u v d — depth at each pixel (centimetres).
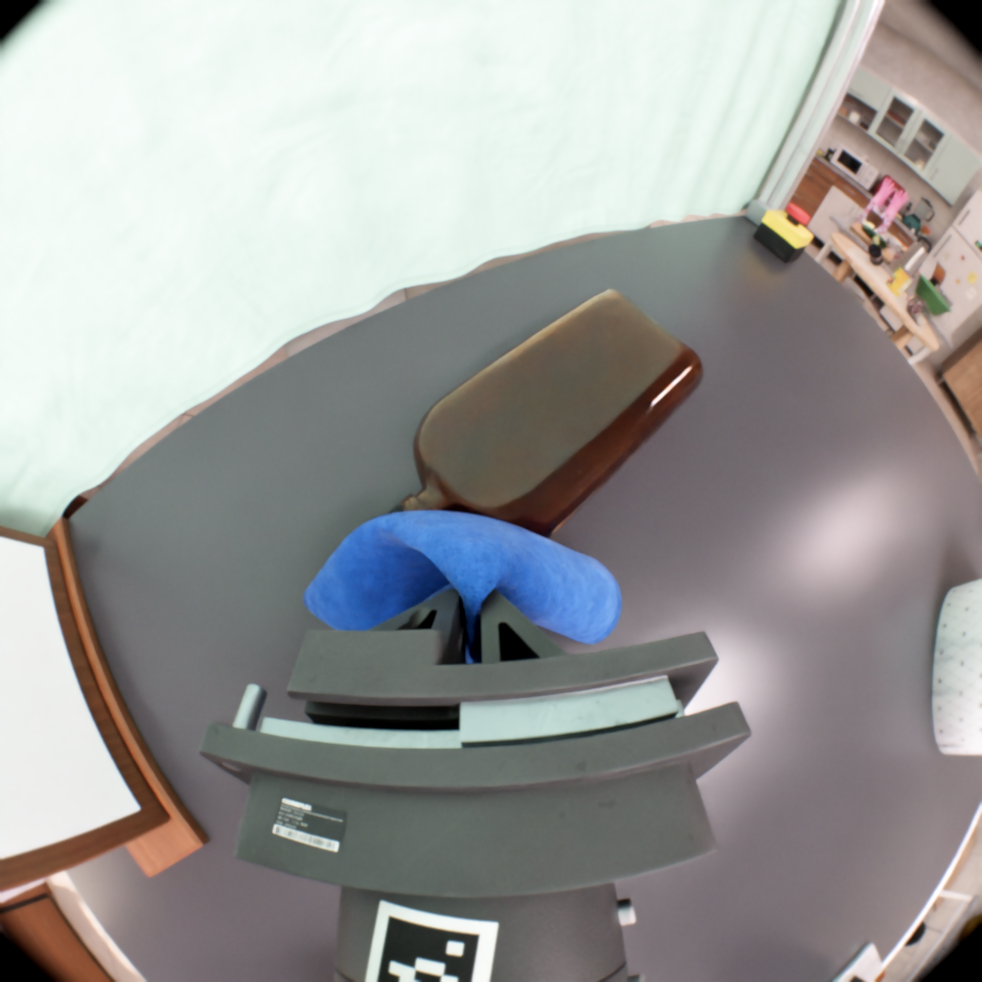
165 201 11.2
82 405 15.6
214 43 5.8
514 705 6.0
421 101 14.6
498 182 23.4
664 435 23.8
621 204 31.3
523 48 13.3
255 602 18.2
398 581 16.4
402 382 24.3
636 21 12.2
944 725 12.6
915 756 13.1
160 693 15.2
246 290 19.7
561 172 24.9
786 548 21.0
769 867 11.7
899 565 20.6
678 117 22.0
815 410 26.4
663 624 18.9
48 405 13.1
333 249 20.8
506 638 11.0
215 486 20.7
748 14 9.9
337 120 13.4
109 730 12.0
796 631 18.7
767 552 20.8
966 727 9.8
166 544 18.9
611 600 16.3
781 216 35.1
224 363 22.3
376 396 23.8
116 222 9.8
